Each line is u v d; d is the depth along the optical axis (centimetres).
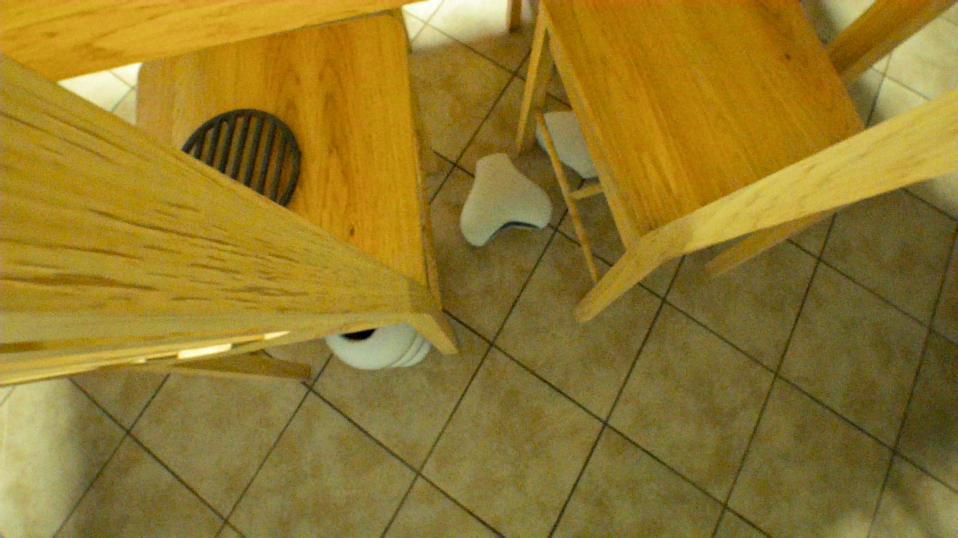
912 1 50.4
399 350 57.2
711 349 90.3
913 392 88.2
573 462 84.6
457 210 97.9
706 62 55.1
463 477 83.8
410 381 88.4
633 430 86.1
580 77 54.3
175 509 81.7
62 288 5.2
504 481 83.7
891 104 106.3
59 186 5.3
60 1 23.3
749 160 51.5
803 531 81.4
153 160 7.2
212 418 86.2
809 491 83.2
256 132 50.1
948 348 90.5
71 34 29.1
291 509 82.0
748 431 86.1
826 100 53.8
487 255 95.3
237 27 32.3
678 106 53.3
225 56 55.0
